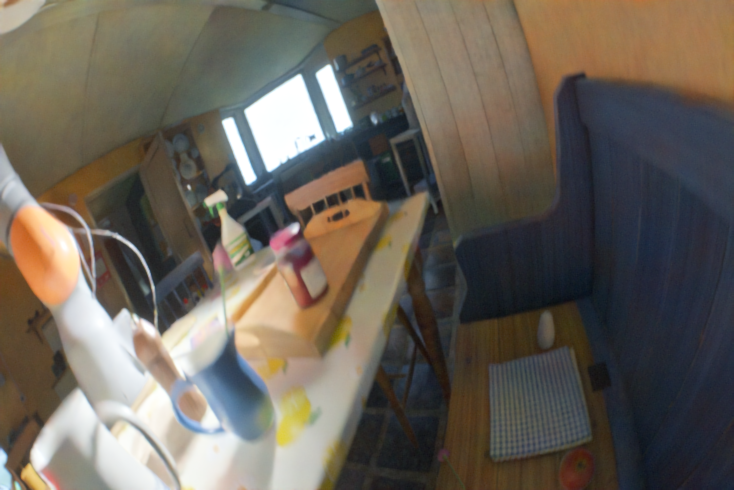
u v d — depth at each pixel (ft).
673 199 0.540
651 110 0.528
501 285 2.066
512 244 1.887
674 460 0.372
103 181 6.392
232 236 3.065
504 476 1.150
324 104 15.390
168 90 7.277
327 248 2.196
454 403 1.743
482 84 2.608
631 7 0.468
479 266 2.070
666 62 0.400
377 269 1.588
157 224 13.322
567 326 1.700
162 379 0.922
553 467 1.019
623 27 0.592
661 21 0.329
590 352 1.410
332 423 0.819
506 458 1.219
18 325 2.616
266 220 11.884
